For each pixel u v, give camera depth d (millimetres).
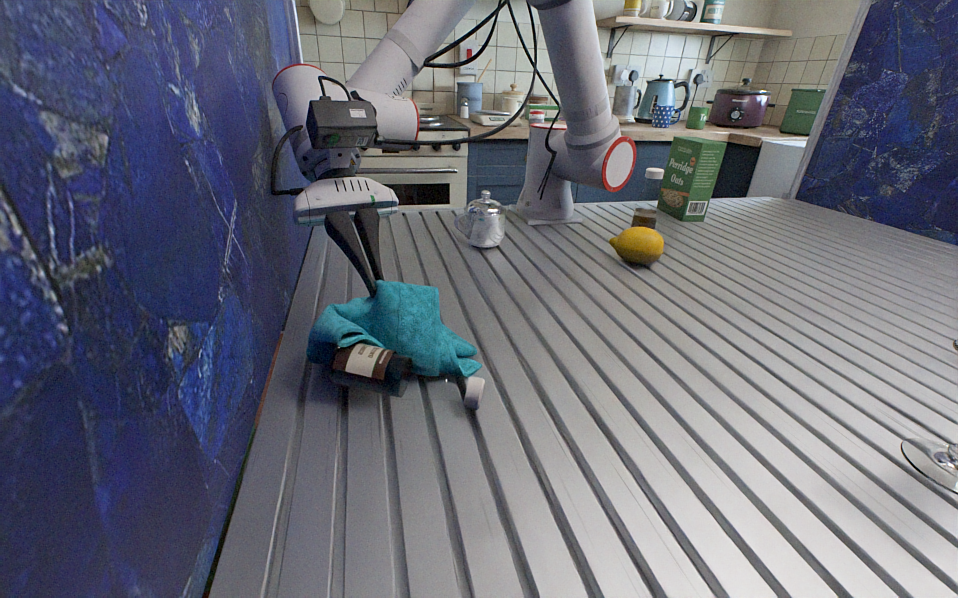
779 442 418
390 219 1020
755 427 435
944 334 625
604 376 508
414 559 303
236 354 382
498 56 2038
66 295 178
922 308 698
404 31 674
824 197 1293
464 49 1960
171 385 260
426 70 1996
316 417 424
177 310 276
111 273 210
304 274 723
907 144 1085
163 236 266
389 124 597
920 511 355
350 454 384
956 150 996
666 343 572
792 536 331
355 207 507
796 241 989
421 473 369
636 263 827
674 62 2243
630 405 460
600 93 786
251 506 335
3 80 156
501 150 1690
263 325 479
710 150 1016
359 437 403
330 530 320
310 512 332
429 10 679
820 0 2005
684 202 1081
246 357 409
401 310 464
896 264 878
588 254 864
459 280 726
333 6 1732
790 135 1804
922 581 303
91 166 202
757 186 1701
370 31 1876
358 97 562
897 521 345
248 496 342
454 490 355
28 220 162
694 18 2170
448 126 1605
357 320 468
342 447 406
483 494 352
